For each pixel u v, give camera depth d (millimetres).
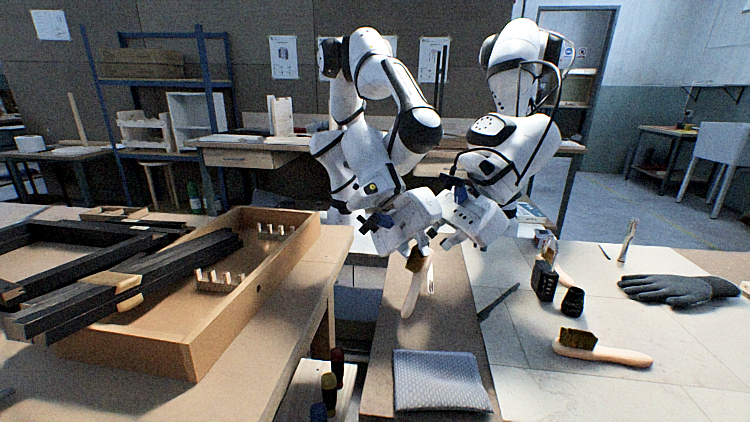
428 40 2431
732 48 3703
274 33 2549
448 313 679
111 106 2936
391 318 661
